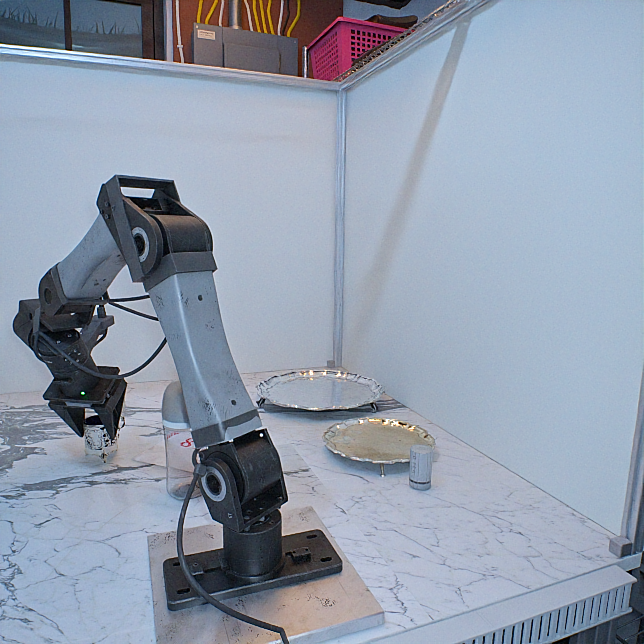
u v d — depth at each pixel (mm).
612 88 623
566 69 687
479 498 746
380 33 1650
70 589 541
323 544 590
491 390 872
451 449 919
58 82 1133
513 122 788
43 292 708
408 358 1129
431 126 997
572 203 692
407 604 528
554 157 716
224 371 555
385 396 1220
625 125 610
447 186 960
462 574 576
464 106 898
